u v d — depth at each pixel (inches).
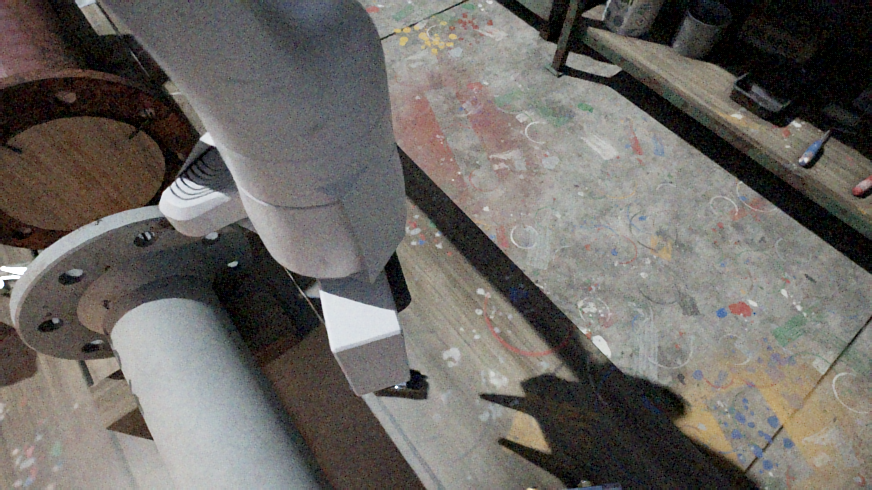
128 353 14.11
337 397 18.98
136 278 14.92
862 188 51.01
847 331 52.88
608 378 19.77
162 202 8.72
